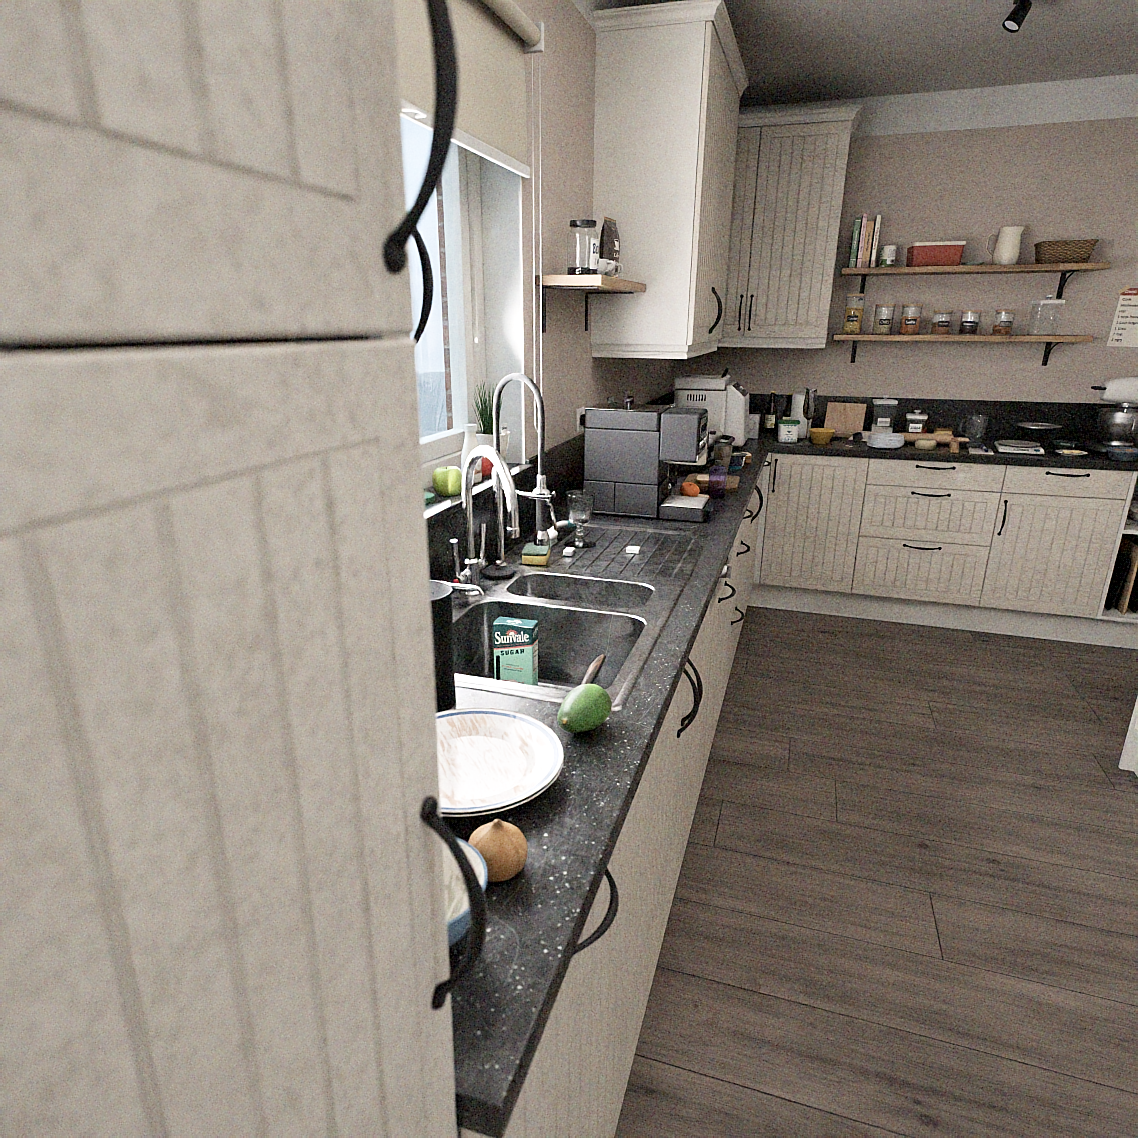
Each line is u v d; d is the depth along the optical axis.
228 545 0.305
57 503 0.234
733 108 3.050
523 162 1.983
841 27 2.918
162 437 0.269
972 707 3.146
